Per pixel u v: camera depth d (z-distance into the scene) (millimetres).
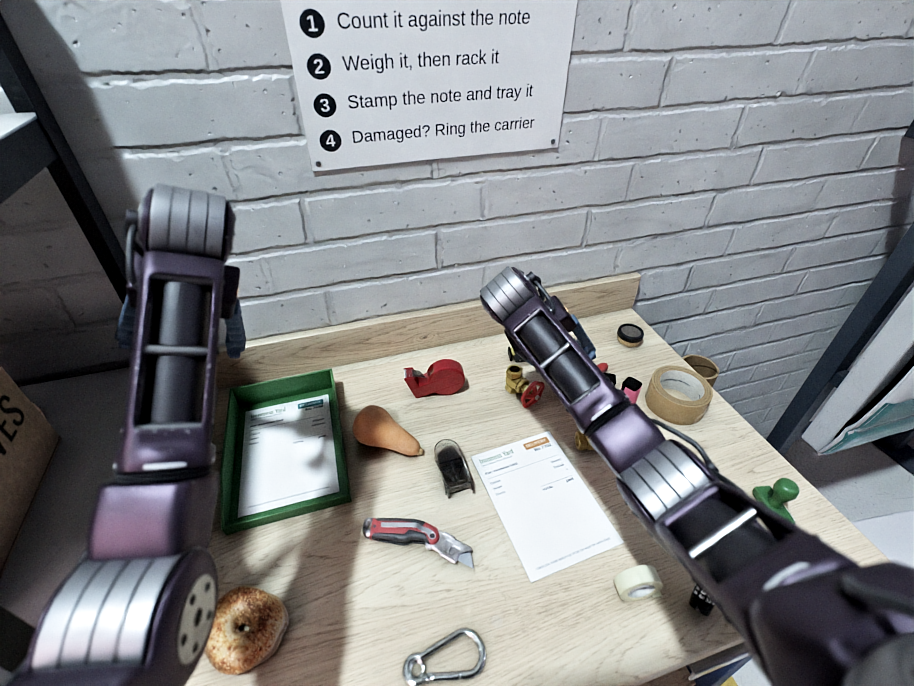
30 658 284
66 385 740
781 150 954
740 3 744
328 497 690
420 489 706
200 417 382
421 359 940
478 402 848
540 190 841
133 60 561
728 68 806
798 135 944
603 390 525
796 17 788
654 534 441
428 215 804
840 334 1225
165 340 366
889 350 1008
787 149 957
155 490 333
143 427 346
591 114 782
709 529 364
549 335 580
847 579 222
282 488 700
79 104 571
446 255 864
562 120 773
